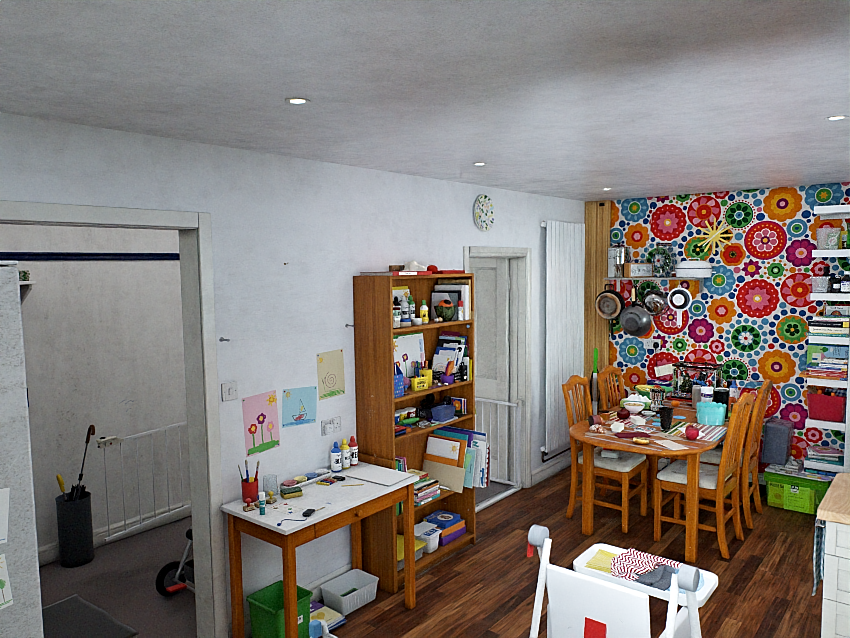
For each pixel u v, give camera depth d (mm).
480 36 1620
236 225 3113
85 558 4099
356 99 2217
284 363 3377
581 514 4809
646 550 4194
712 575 2366
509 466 5601
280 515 2958
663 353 5701
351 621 3403
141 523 4448
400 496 3418
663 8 1457
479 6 1432
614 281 5927
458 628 3324
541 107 2366
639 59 1821
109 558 4183
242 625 3146
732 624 3326
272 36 1601
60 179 2494
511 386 5392
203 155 2961
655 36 1637
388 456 3657
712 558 4068
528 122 2614
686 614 2179
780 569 3911
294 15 1469
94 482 4343
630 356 5889
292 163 3357
